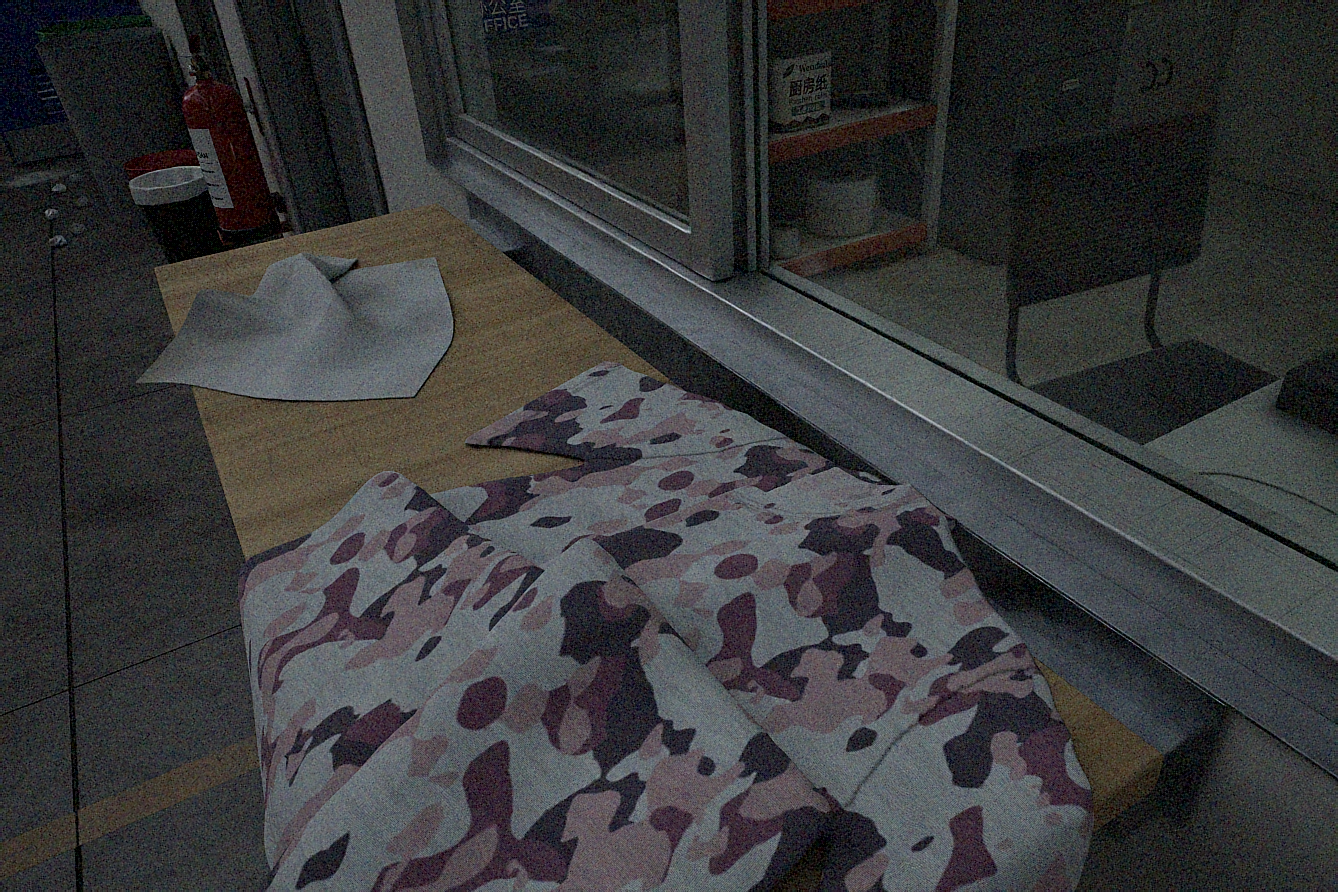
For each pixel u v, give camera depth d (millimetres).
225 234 2483
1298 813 368
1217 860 412
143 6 5132
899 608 440
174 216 3679
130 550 2208
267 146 2456
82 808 1593
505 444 591
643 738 368
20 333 3358
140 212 4295
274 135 2212
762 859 326
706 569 451
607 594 399
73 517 2341
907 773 363
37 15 5206
